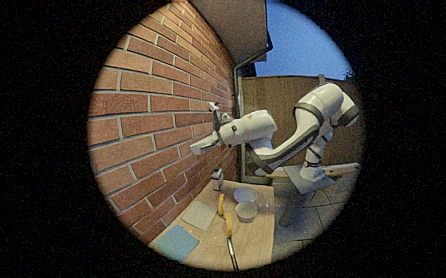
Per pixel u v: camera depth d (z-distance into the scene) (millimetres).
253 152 264
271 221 267
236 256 137
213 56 638
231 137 276
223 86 851
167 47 257
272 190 468
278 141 1191
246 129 257
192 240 194
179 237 195
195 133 498
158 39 203
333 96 141
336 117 188
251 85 1205
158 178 268
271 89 1100
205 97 578
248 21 482
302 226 467
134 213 139
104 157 106
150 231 156
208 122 629
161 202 256
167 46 255
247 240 200
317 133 174
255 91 1202
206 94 588
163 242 149
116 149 143
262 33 624
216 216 332
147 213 184
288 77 966
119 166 146
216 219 315
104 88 96
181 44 320
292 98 1017
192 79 446
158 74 258
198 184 502
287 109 1067
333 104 145
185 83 405
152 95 253
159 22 167
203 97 558
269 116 237
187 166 428
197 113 510
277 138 1190
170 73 310
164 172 300
